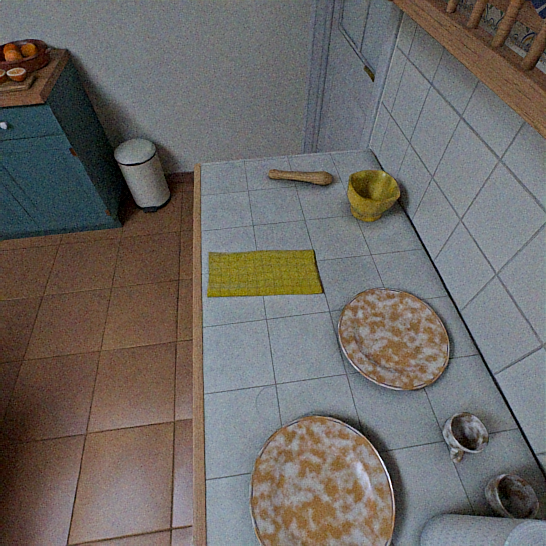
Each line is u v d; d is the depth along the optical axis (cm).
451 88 67.7
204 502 53.2
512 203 55.9
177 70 180.1
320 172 96.7
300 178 98.4
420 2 34.7
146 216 220.3
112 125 199.8
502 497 52.9
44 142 155.0
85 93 180.0
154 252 201.9
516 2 24.1
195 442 58.5
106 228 213.1
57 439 140.7
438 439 58.6
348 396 63.2
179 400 150.2
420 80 78.2
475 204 64.8
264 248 85.1
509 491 52.8
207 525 51.6
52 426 143.7
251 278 79.3
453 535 42.3
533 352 55.1
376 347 68.4
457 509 52.6
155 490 129.7
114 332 170.4
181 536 121.2
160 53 172.3
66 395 151.6
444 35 31.6
